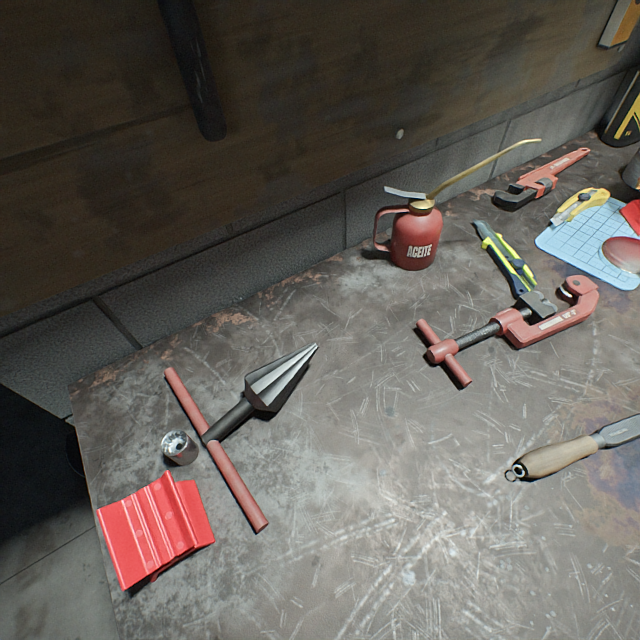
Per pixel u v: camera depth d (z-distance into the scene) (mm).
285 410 491
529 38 563
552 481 422
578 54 656
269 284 636
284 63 390
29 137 315
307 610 361
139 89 335
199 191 432
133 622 362
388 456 448
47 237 375
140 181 388
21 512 1246
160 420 491
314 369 527
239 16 340
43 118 312
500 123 700
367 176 599
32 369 487
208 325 586
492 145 728
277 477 439
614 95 868
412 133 560
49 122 315
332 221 619
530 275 600
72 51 294
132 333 541
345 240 677
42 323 452
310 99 433
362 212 646
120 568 329
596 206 717
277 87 402
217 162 421
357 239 689
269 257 593
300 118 442
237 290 603
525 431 459
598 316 561
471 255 655
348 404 492
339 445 459
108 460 461
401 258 625
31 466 1340
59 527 1212
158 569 366
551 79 661
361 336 559
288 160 471
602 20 630
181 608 367
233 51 356
